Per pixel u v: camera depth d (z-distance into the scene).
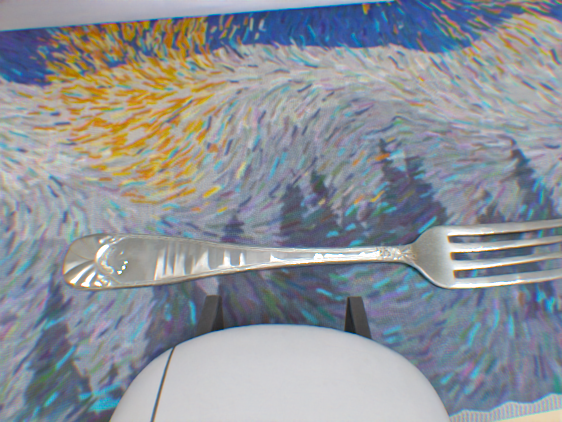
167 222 0.163
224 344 0.079
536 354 0.143
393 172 0.169
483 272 0.153
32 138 0.178
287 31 0.197
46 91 0.187
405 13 0.200
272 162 0.172
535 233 0.158
